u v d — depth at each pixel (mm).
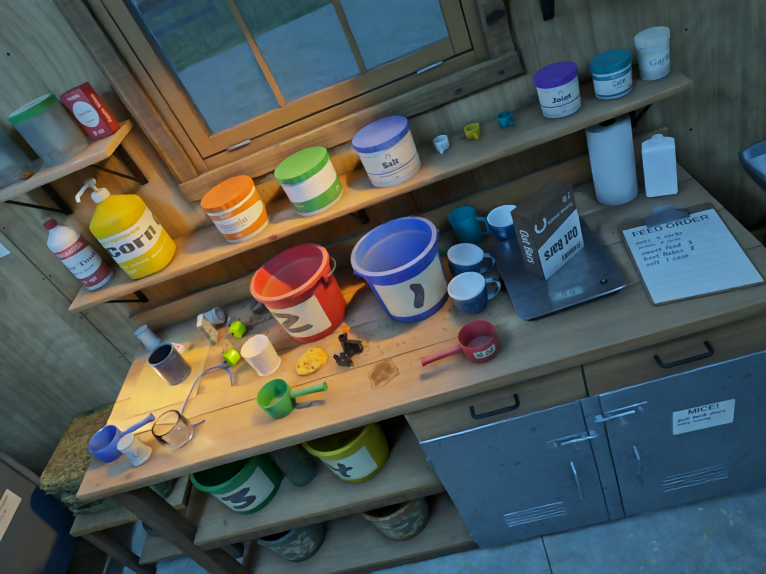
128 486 1474
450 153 1492
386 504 1667
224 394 1578
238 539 1761
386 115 1521
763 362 1308
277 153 1578
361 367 1450
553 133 1378
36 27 1370
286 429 1387
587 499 1654
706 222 1365
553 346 1267
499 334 1355
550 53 1455
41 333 1989
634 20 1412
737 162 1671
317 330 1571
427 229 1488
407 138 1428
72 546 2128
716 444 1505
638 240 1406
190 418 1561
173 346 1672
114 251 1566
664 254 1339
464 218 1681
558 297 1331
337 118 1541
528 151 1624
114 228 1519
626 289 1310
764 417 1439
